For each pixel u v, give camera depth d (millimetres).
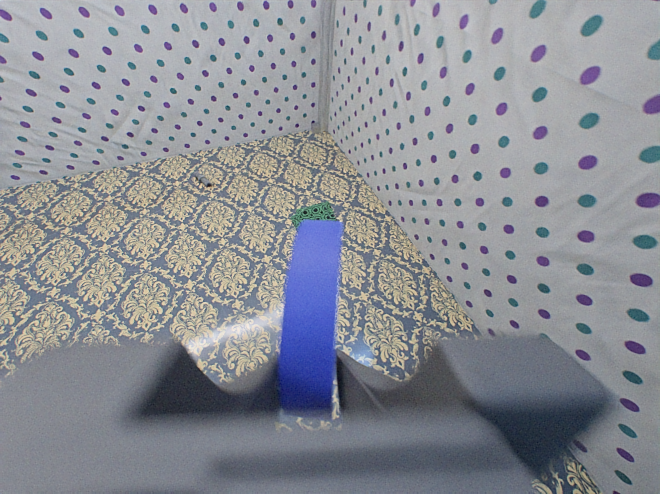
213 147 781
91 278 509
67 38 483
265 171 735
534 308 366
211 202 651
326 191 698
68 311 468
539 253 335
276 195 679
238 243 579
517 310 394
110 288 499
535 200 319
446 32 359
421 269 564
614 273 268
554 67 261
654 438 281
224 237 587
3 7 426
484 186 380
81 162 663
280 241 589
